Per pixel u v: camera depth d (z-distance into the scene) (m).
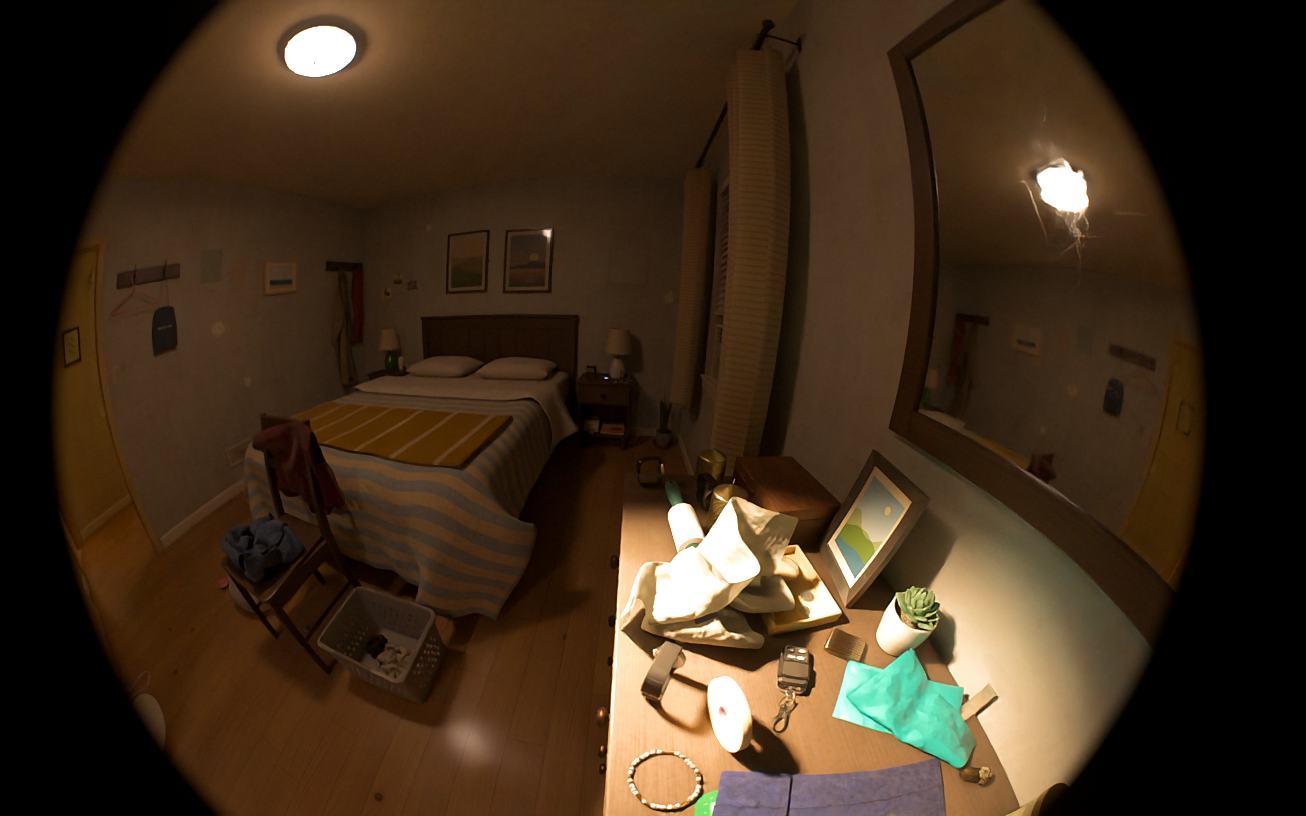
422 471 1.025
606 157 2.071
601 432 2.819
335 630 0.673
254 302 1.375
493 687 0.820
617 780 0.176
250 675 0.366
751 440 0.936
